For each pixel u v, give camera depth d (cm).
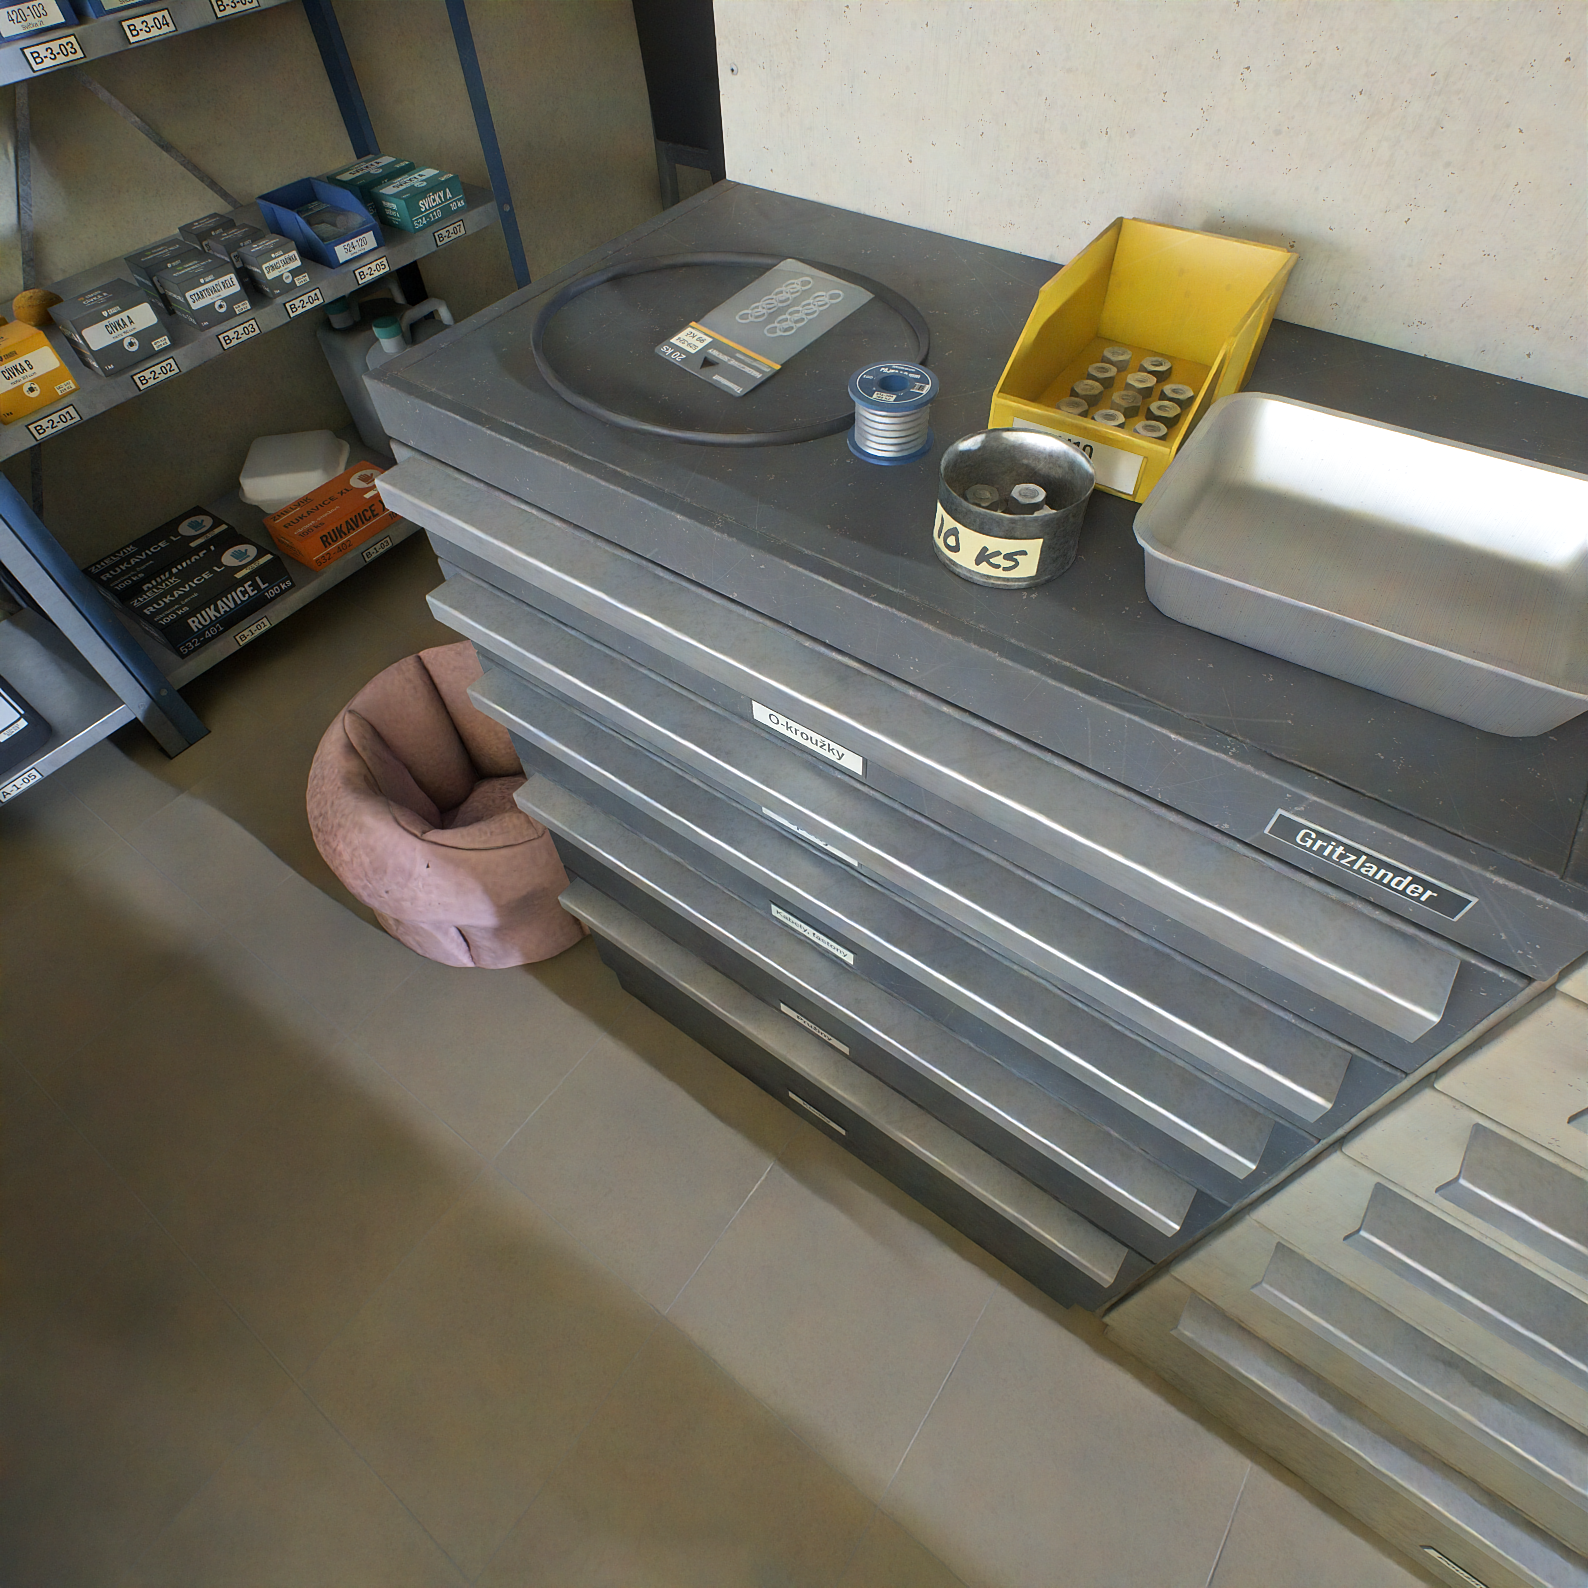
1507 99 50.3
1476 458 46.0
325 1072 129.5
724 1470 100.6
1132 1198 68.2
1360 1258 60.9
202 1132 125.0
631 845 88.9
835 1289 110.8
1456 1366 61.1
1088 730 44.4
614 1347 108.0
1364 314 60.7
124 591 162.8
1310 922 41.2
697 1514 98.3
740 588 53.6
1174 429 55.4
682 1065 128.3
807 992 80.1
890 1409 103.4
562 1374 106.5
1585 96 48.6
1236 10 54.6
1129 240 57.4
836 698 50.5
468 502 62.7
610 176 234.2
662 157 235.4
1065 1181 82.3
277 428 195.5
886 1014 77.5
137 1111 127.1
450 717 146.6
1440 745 40.5
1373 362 59.8
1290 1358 78.4
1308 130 56.2
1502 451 53.4
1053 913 53.8
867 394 52.8
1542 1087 41.8
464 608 72.0
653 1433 102.8
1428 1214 52.9
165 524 174.2
